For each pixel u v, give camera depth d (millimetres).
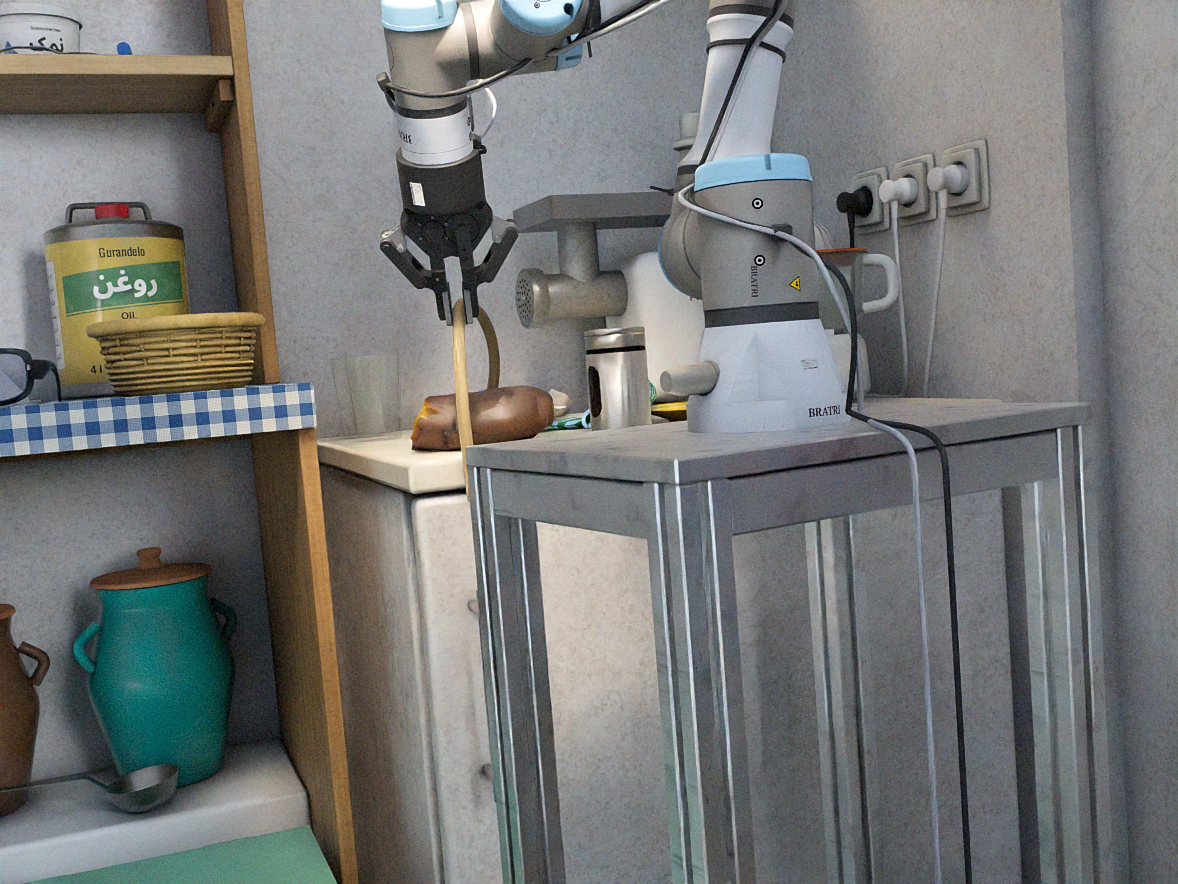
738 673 800
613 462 832
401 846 1415
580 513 881
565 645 1232
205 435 1232
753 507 805
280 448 1415
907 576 1374
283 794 1489
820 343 961
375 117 1737
